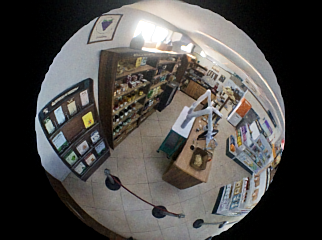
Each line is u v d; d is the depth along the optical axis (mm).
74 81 817
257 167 2685
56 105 670
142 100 2208
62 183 1042
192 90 4850
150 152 2464
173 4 336
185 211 1642
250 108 3919
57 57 316
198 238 937
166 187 1984
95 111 1296
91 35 540
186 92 5064
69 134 1002
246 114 4222
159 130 3015
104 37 729
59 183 849
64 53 391
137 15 730
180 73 3791
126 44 1140
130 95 1705
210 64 4127
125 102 1635
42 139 531
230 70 7927
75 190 1161
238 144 2877
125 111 1836
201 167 1543
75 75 778
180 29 1785
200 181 1475
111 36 802
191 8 336
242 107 4109
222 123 4615
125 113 1865
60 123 807
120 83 1407
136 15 719
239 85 8692
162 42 1469
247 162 2824
